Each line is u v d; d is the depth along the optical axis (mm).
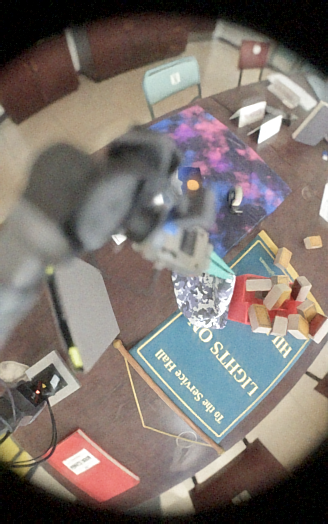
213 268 275
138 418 424
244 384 450
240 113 612
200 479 964
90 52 1211
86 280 337
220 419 426
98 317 335
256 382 452
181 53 1857
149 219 180
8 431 201
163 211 191
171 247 212
